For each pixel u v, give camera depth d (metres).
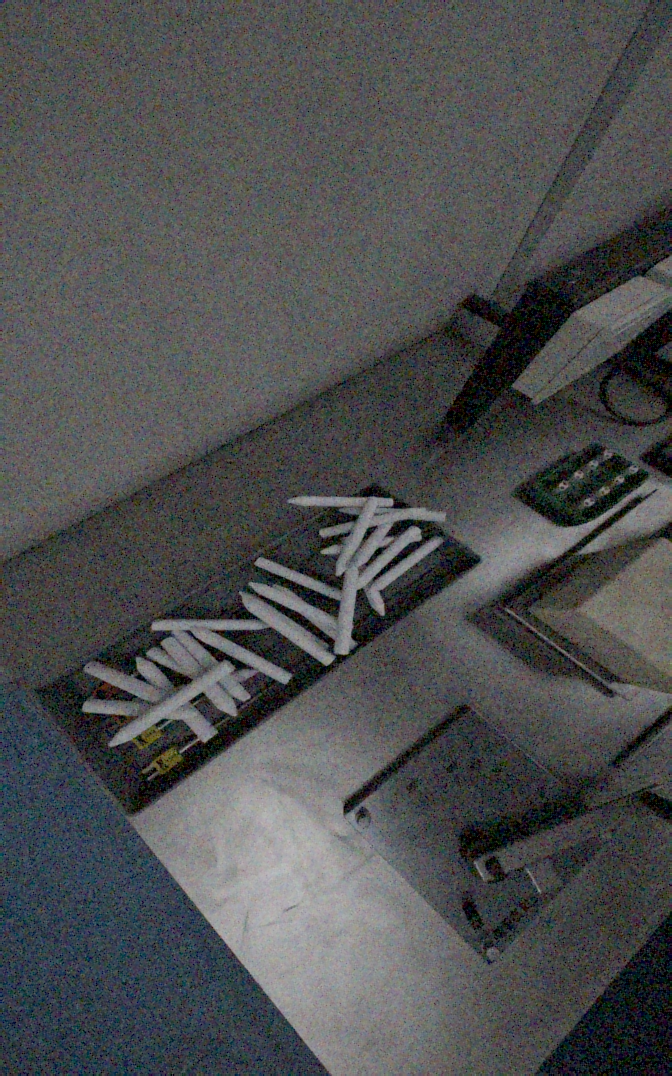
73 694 0.293
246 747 0.282
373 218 0.252
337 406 0.404
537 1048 0.224
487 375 0.316
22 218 0.150
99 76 0.131
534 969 0.237
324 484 0.368
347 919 0.246
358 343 0.371
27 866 0.908
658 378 0.420
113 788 0.251
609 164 0.360
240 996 0.825
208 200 0.184
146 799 0.261
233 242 0.209
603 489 0.336
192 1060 0.788
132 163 0.156
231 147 0.171
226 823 0.265
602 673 0.292
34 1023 0.808
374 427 0.394
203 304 0.232
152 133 0.151
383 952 0.240
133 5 0.122
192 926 0.868
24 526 0.312
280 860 0.257
